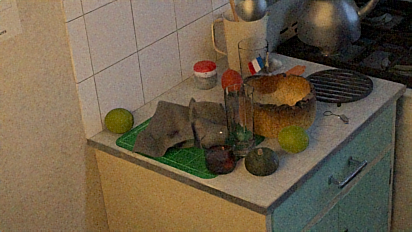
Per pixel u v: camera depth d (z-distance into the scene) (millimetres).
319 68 2026
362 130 1761
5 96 1575
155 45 1898
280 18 2191
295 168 1610
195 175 1616
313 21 2092
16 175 1652
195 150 1703
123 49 1810
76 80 1717
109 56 1778
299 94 1799
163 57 1934
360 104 1834
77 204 1829
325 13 2077
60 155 1743
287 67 2047
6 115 1589
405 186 2053
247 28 1968
